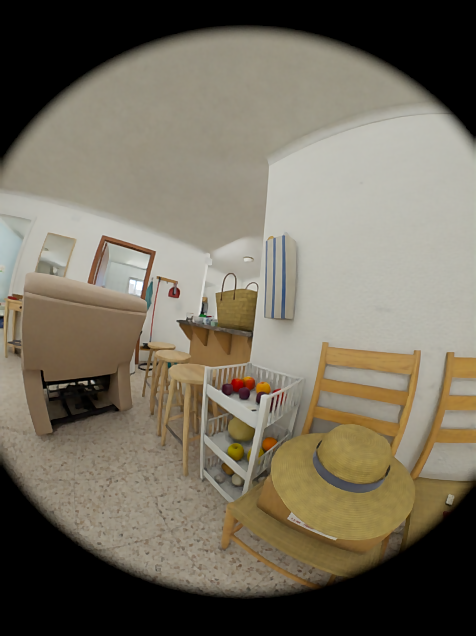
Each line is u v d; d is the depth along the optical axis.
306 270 0.689
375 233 0.461
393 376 0.365
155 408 1.168
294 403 0.574
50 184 0.629
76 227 1.323
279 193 0.879
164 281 2.575
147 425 0.894
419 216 0.311
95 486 0.234
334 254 0.595
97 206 1.413
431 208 0.263
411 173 0.289
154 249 2.383
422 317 0.321
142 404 1.160
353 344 0.497
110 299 0.687
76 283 0.498
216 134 0.752
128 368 1.006
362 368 0.454
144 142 0.710
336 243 0.590
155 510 0.268
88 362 0.652
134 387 1.431
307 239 0.701
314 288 0.650
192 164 1.068
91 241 1.559
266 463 0.459
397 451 0.258
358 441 0.216
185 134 0.722
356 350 0.468
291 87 0.310
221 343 1.199
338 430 0.268
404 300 0.376
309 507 0.128
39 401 0.310
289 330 0.711
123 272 4.185
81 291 0.515
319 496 0.148
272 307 0.678
